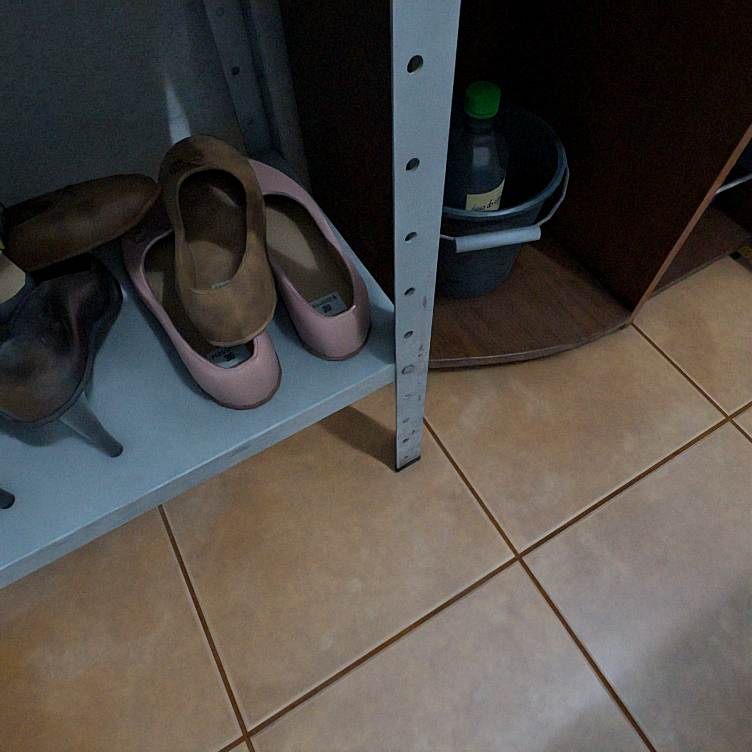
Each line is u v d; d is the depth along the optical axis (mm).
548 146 601
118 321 451
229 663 537
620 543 585
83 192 419
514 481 623
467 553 584
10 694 529
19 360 266
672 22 468
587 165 631
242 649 543
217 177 487
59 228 395
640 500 608
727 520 594
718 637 536
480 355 652
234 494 625
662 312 737
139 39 466
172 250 485
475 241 551
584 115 601
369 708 515
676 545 582
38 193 520
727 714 504
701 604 552
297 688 525
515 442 648
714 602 553
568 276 710
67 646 549
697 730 498
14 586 581
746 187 718
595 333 664
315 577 576
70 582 581
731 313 733
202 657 541
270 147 559
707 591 558
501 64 664
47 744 508
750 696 511
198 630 553
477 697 517
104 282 414
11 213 442
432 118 248
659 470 625
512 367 700
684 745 493
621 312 678
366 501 616
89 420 348
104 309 397
